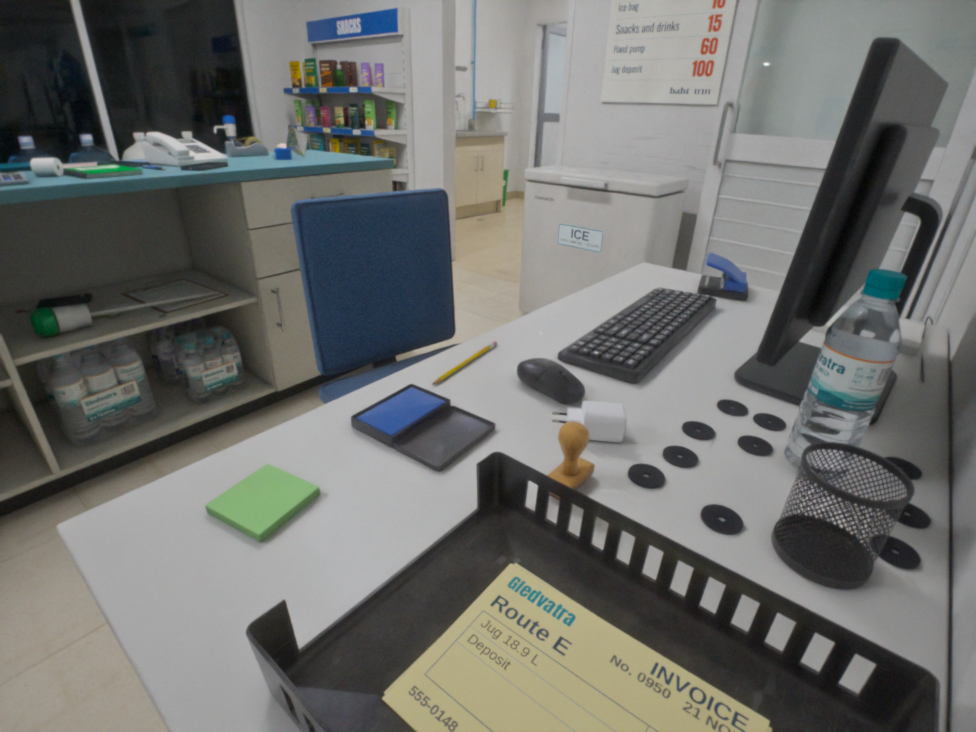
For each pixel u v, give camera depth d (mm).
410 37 3417
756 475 562
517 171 6846
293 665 350
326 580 423
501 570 433
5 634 1118
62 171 1421
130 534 460
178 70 3597
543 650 367
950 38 1816
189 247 2064
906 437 637
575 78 2791
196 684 342
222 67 3809
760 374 759
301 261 1163
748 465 578
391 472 552
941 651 375
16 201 1211
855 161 454
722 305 1069
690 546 467
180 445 1779
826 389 512
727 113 2249
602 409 606
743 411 679
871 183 510
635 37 2510
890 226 692
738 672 356
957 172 1761
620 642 374
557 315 989
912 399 726
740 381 750
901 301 648
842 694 333
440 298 1432
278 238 1773
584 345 822
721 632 380
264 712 327
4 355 1299
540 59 6257
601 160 2855
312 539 463
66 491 1548
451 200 3788
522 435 621
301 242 1147
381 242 1265
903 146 491
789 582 432
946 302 1188
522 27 6061
